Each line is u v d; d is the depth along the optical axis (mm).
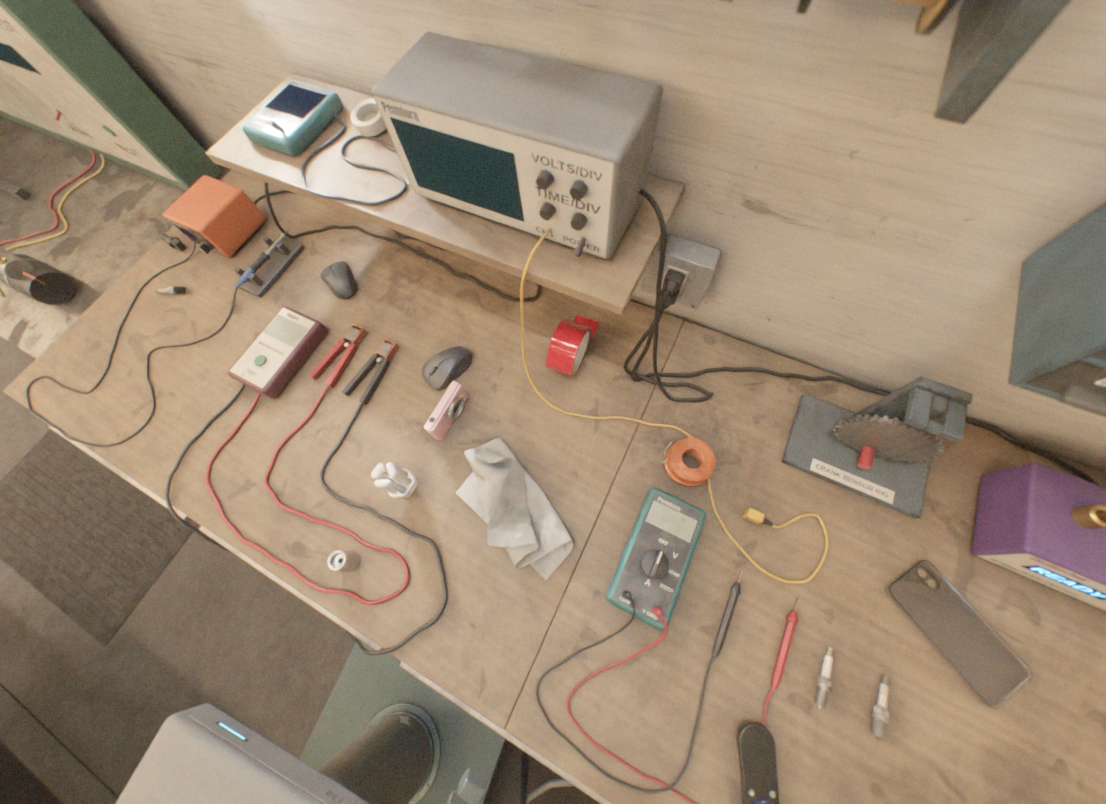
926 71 390
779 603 637
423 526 721
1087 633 595
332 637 1468
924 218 496
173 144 1085
